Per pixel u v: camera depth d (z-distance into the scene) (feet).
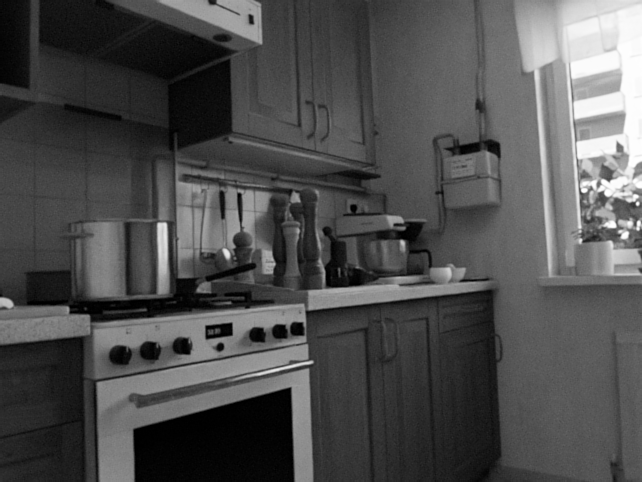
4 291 4.538
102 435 3.239
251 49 5.814
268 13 6.041
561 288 7.661
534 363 7.874
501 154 8.268
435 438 6.593
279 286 5.361
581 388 7.454
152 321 3.578
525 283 7.988
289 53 6.269
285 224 5.238
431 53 9.074
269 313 4.425
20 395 3.027
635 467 6.729
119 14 4.509
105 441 3.251
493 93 8.369
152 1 4.308
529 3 8.040
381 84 9.702
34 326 2.994
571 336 7.558
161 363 3.614
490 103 8.397
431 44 9.077
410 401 6.213
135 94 5.882
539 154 7.902
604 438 7.248
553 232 8.090
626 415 6.799
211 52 5.361
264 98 5.896
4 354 2.968
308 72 6.507
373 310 5.761
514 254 8.104
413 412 6.247
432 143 8.769
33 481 3.041
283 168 7.469
